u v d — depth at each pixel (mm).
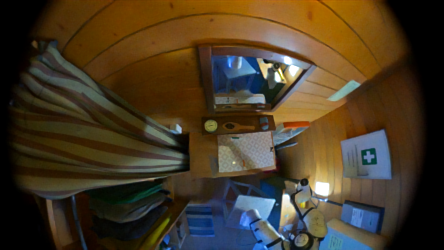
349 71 177
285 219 757
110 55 157
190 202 1554
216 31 182
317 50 171
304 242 164
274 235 339
